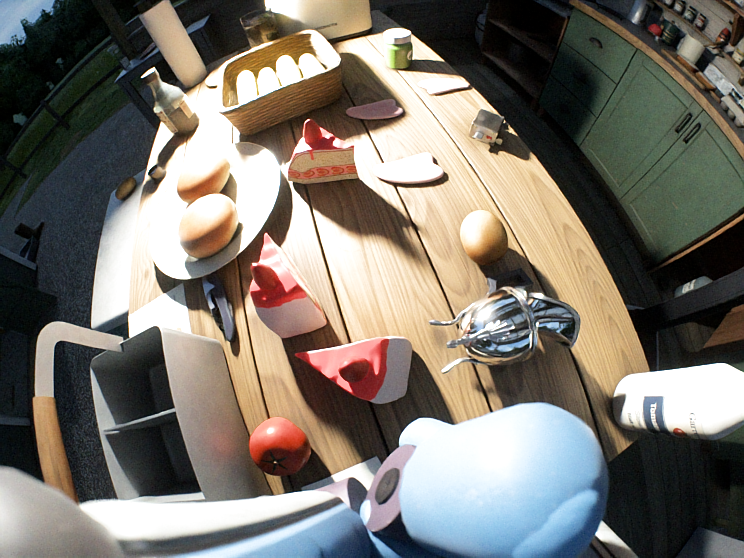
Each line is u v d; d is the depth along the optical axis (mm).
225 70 452
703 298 485
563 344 243
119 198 663
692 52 477
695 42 425
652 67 609
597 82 953
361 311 313
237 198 385
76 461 915
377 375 228
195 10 1126
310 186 383
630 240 1195
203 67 563
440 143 395
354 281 327
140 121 2144
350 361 201
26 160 2705
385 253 336
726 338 683
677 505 599
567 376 264
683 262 1107
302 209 370
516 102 1630
